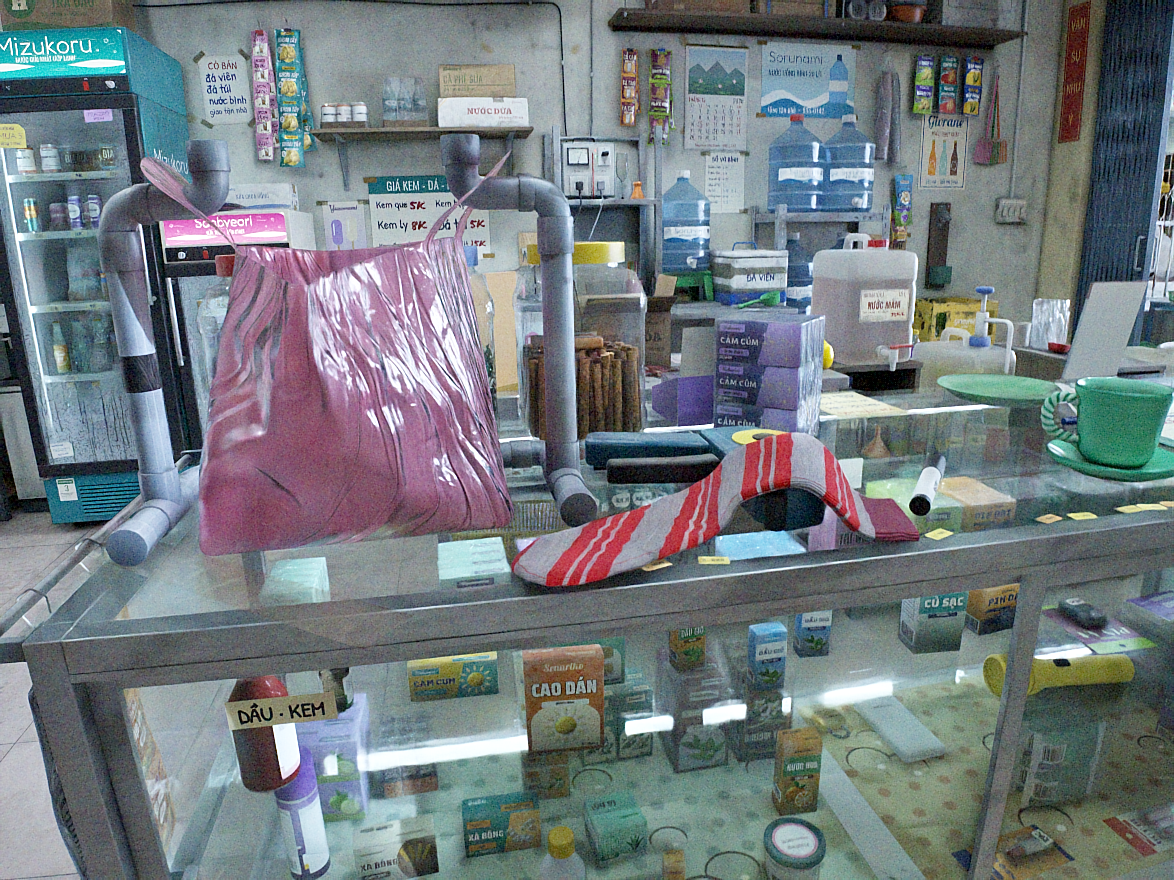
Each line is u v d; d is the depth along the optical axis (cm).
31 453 317.8
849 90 375.1
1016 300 424.3
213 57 319.0
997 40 371.7
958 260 410.9
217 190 55.3
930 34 362.6
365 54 330.6
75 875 133.3
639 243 372.9
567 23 343.0
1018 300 424.5
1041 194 410.3
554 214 60.1
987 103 390.8
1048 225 411.9
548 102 350.5
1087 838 85.3
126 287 55.5
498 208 60.0
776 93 368.8
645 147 364.1
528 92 347.7
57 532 302.7
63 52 255.6
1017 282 421.4
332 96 332.5
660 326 217.3
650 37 351.3
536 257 81.6
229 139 328.9
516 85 345.9
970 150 395.8
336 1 322.7
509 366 197.9
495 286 189.6
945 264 408.2
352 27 326.7
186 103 321.8
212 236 283.2
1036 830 85.3
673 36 353.1
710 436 71.0
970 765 99.2
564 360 63.3
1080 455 72.0
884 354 222.7
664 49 349.6
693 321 391.2
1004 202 403.6
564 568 51.0
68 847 55.5
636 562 52.1
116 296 55.5
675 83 358.9
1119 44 358.2
